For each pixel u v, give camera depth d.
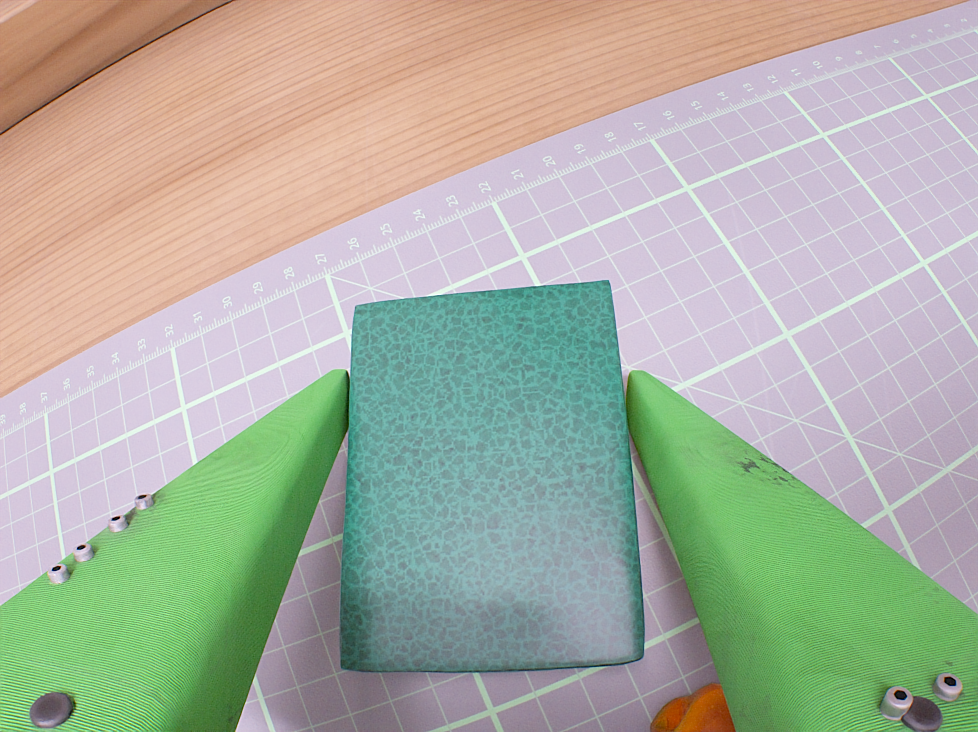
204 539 0.084
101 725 0.051
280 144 0.220
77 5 0.232
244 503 0.094
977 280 0.159
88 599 0.069
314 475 0.120
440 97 0.218
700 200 0.182
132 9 0.247
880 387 0.152
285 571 0.100
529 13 0.230
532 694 0.137
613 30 0.221
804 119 0.190
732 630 0.079
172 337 0.190
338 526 0.160
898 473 0.143
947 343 0.153
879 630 0.063
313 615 0.151
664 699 0.132
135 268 0.209
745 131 0.190
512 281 0.180
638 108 0.199
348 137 0.216
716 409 0.157
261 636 0.087
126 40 0.258
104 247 0.216
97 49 0.254
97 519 0.170
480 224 0.189
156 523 0.087
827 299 0.164
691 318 0.168
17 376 0.199
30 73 0.246
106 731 0.051
